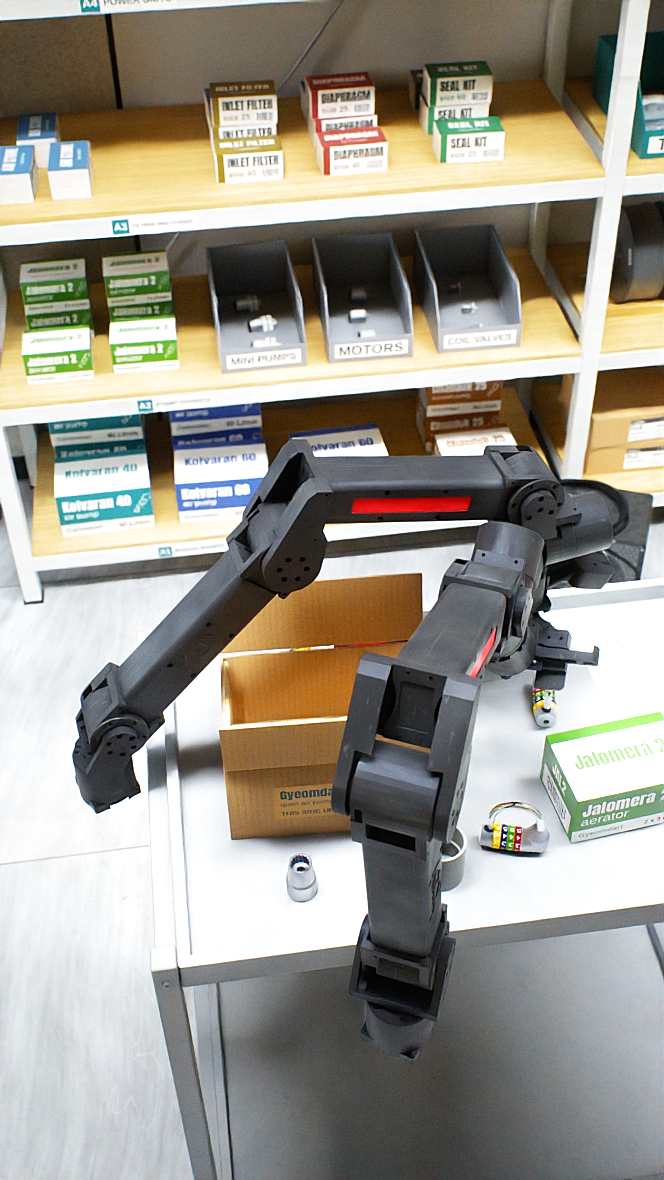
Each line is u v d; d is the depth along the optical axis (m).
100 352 2.617
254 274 2.745
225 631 1.250
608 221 2.400
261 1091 1.791
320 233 2.843
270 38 2.547
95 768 1.301
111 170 2.373
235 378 2.538
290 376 2.541
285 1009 1.883
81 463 2.788
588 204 2.888
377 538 2.971
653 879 1.285
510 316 2.652
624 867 1.296
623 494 2.599
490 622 1.009
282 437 3.033
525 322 2.676
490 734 1.429
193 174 2.355
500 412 3.094
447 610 1.014
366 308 2.720
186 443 2.878
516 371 2.597
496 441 2.840
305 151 2.420
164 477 2.926
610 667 1.500
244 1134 1.747
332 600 1.352
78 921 2.229
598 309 2.526
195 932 1.249
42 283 2.560
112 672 1.298
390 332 2.648
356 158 2.328
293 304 2.672
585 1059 1.818
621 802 1.291
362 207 2.312
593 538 1.314
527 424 3.056
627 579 2.569
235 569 1.224
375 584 1.348
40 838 2.360
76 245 2.780
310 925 1.253
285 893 1.280
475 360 2.572
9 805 2.417
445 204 2.331
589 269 2.492
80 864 2.316
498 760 1.402
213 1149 1.727
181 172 2.362
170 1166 1.915
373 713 0.892
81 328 2.554
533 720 1.443
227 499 2.774
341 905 1.269
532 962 1.933
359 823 0.909
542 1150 1.725
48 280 2.558
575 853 1.310
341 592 1.349
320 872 1.298
